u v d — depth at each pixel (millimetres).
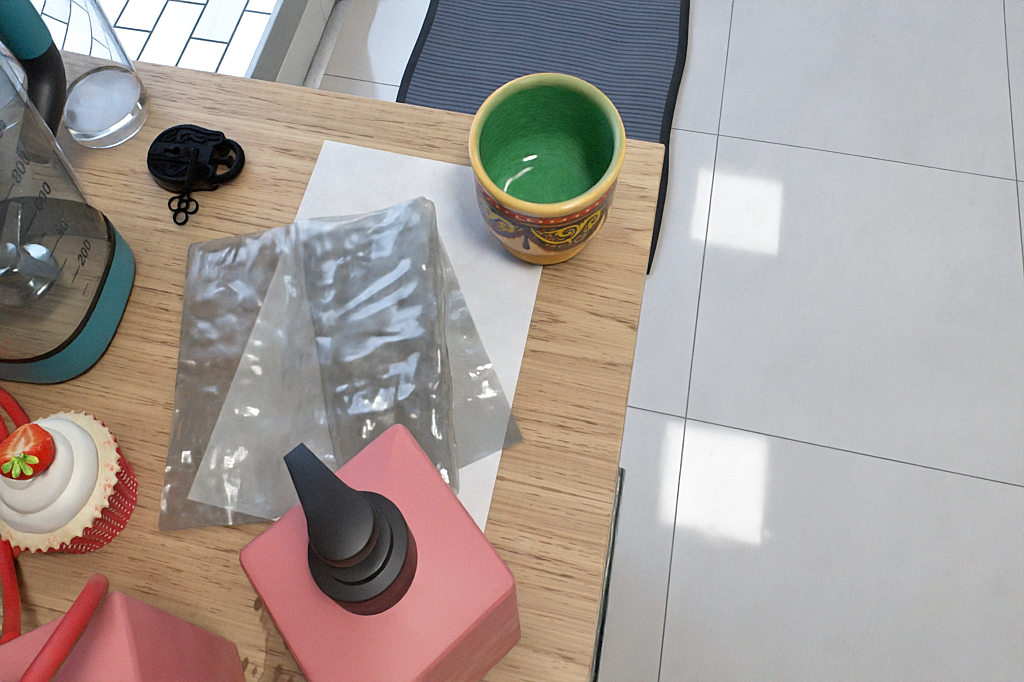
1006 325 1418
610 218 493
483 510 418
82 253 431
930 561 1253
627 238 486
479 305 471
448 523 286
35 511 376
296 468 243
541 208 414
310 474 241
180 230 504
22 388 462
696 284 1483
